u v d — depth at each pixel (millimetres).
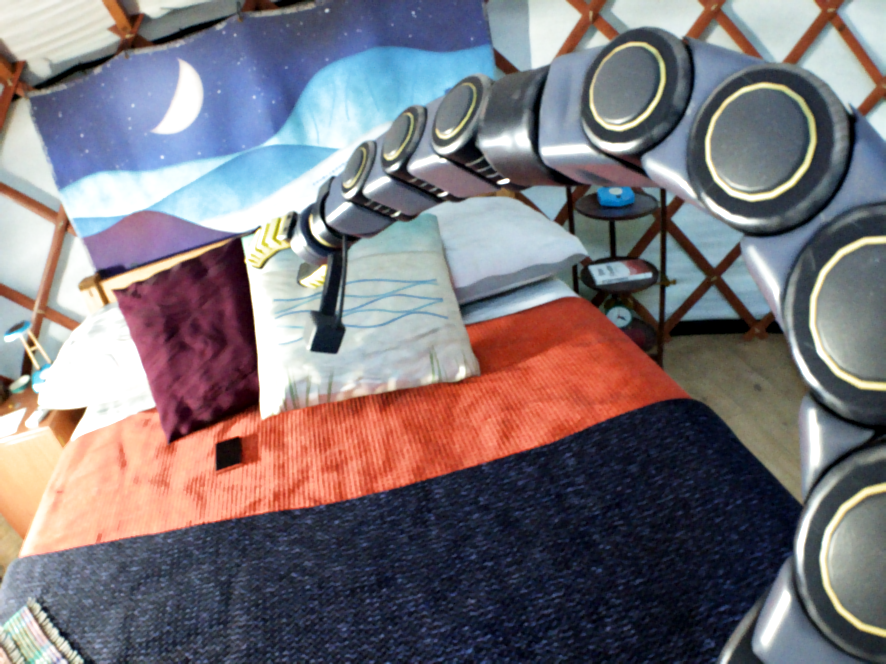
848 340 102
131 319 1136
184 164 1517
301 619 701
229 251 1191
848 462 102
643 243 1923
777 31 1450
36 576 803
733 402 1770
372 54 1490
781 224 122
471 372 1136
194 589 765
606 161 185
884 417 96
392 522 833
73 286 1667
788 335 118
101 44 1388
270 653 656
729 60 136
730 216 134
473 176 277
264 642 672
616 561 696
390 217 377
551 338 1218
